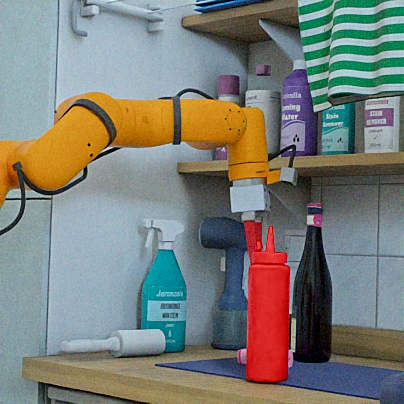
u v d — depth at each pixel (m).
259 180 1.834
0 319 2.012
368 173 2.041
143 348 1.945
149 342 1.953
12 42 2.033
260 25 2.157
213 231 2.146
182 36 2.201
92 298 2.011
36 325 1.928
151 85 2.133
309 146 2.062
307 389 1.580
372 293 2.082
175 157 2.182
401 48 1.493
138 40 2.107
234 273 2.157
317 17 1.623
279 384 1.622
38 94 1.962
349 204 2.134
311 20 1.624
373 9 1.548
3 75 2.049
